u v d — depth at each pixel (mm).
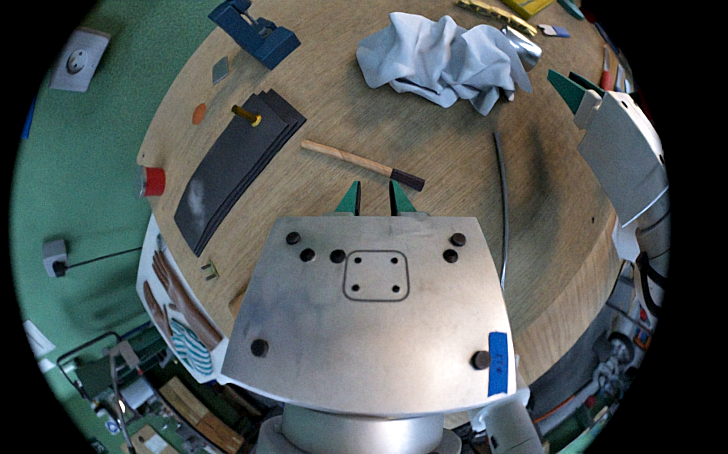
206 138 208
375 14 138
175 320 387
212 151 180
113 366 226
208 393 1598
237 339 52
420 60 120
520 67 78
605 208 93
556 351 186
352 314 55
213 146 180
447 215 160
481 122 138
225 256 223
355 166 172
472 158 147
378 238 73
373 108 160
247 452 1006
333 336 51
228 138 173
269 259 73
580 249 117
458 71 104
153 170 217
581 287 166
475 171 148
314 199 185
